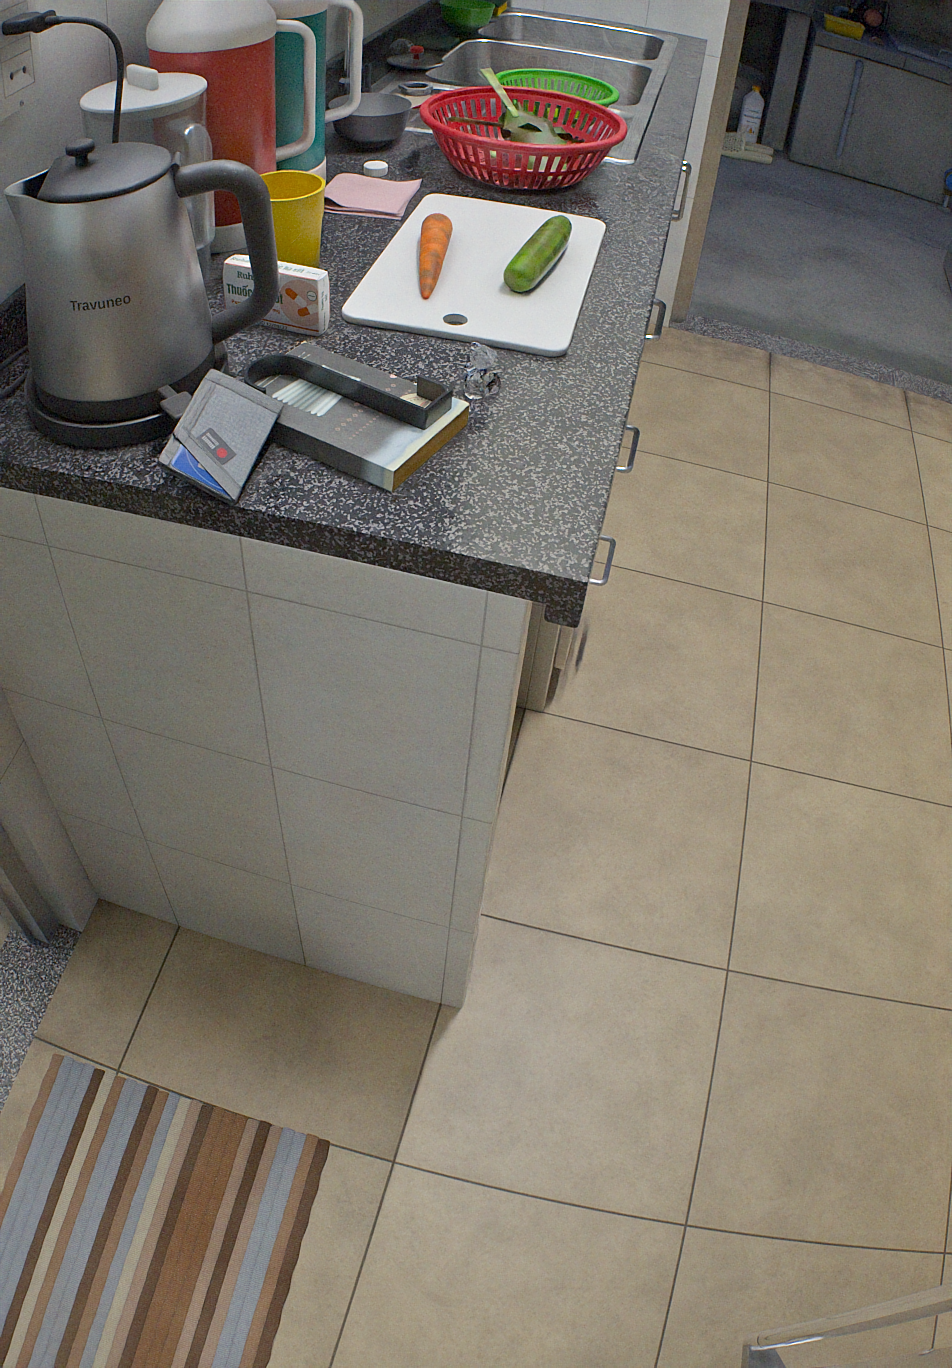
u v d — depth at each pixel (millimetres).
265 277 791
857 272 3055
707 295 2791
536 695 1690
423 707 874
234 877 1225
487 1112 1260
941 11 3512
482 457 809
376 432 789
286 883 1197
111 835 1239
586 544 749
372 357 900
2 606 929
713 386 2448
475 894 1097
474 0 1825
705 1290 1098
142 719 1009
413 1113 1252
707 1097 1286
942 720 1770
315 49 936
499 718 860
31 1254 1047
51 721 1066
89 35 830
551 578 728
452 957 1235
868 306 2884
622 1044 1336
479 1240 1139
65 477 772
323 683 885
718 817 1601
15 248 854
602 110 1231
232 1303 1046
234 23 842
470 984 1386
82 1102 1204
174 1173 1156
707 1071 1312
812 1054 1332
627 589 1933
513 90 1270
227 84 889
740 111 3896
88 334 725
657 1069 1313
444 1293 1087
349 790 1003
